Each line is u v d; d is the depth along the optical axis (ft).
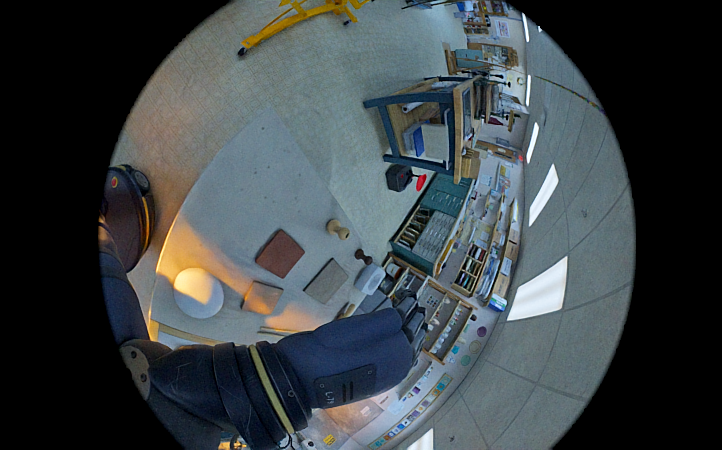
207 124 1.181
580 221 1.402
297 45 1.326
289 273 1.189
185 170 1.215
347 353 0.243
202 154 1.387
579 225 1.448
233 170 0.579
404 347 0.299
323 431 4.219
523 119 7.137
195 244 0.519
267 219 0.877
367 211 5.833
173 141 0.747
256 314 1.037
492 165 10.361
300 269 1.268
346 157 4.043
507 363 2.756
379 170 5.330
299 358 0.202
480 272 6.924
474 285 6.919
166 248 0.347
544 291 2.726
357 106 3.381
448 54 4.252
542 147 4.301
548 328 1.769
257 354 0.166
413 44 2.923
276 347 0.209
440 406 4.494
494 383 2.637
